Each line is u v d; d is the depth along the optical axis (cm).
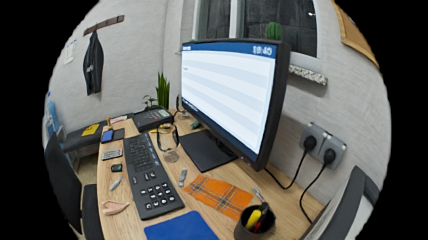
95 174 119.0
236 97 39.1
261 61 28.7
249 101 35.4
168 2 112.5
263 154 36.2
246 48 30.9
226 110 44.3
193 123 74.7
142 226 29.4
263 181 47.7
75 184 46.8
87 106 120.7
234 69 36.7
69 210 26.3
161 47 146.9
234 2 57.8
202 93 54.3
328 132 33.0
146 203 34.9
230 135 45.7
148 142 60.0
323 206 34.8
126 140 59.9
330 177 33.7
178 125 77.6
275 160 54.3
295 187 44.4
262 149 35.6
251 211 30.7
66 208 23.7
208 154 57.3
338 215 12.9
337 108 29.0
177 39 107.4
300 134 42.5
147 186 40.5
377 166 16.0
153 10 112.4
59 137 96.5
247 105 36.3
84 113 120.7
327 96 31.0
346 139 27.8
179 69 115.8
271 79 28.0
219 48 39.2
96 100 126.7
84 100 114.6
